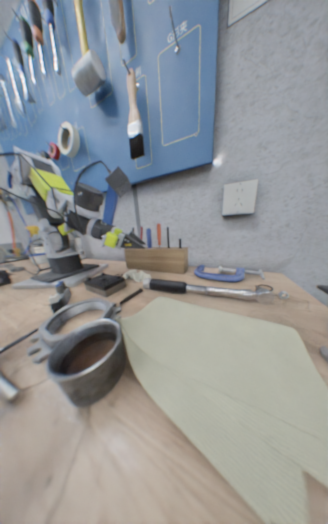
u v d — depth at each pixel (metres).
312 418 0.081
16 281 0.411
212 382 0.104
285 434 0.074
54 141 0.546
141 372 0.112
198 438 0.074
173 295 0.270
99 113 0.419
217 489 0.062
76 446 0.078
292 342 0.133
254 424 0.079
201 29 0.260
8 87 0.559
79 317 0.212
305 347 0.136
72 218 0.279
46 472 0.069
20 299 0.284
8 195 0.890
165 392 0.100
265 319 0.183
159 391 0.100
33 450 0.077
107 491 0.063
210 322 0.170
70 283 0.334
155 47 0.302
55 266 0.388
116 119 0.402
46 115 0.518
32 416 0.093
